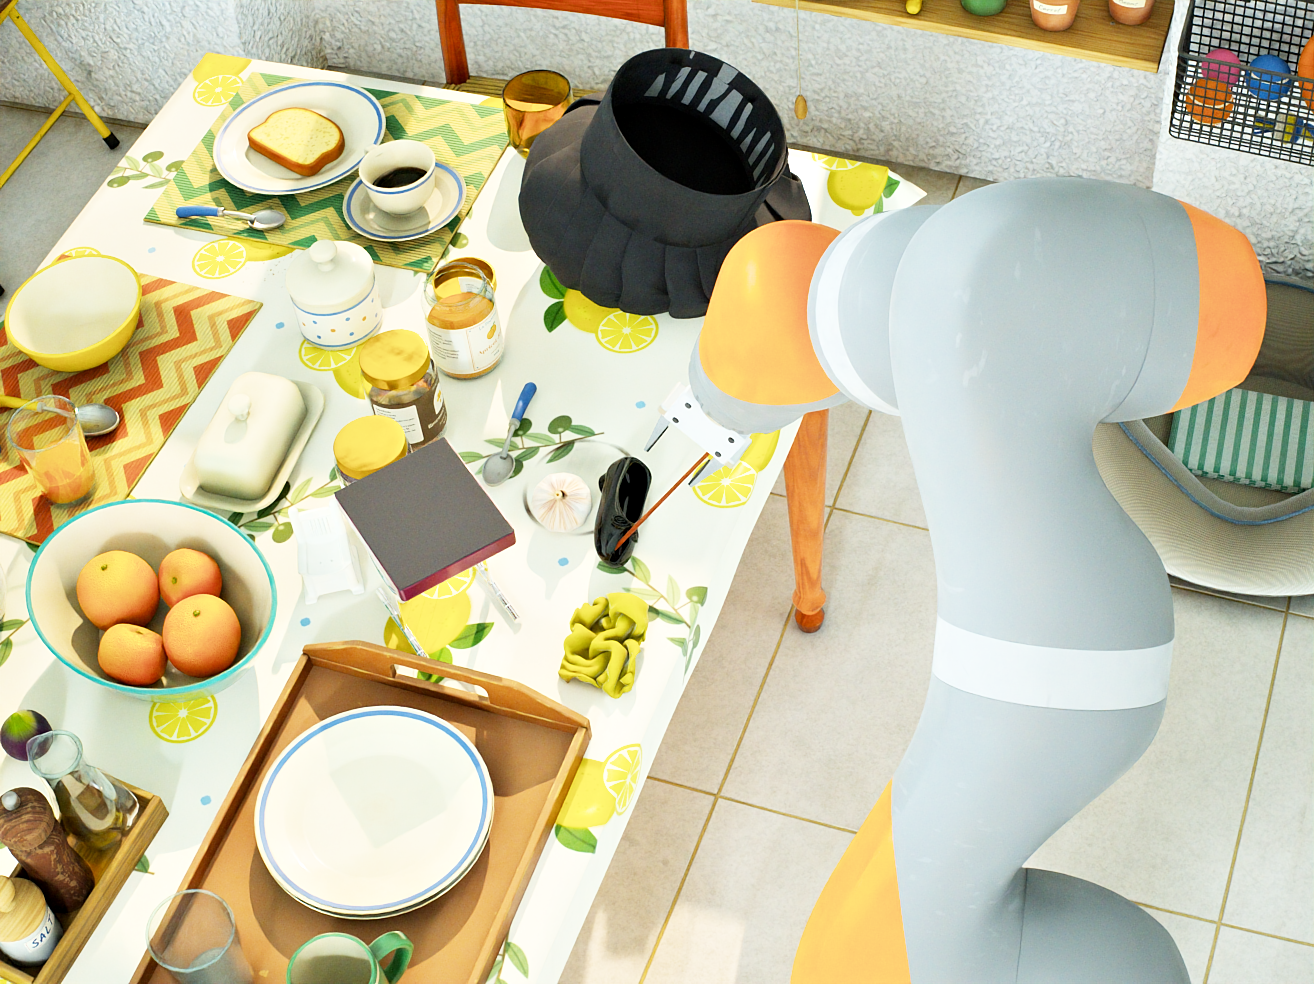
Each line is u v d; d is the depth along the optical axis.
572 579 1.815
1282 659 2.597
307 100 2.284
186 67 3.392
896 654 2.657
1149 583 1.060
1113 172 3.153
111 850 1.647
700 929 2.410
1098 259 1.011
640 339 2.009
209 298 2.094
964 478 1.036
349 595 1.822
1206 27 2.591
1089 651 1.039
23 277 3.295
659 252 1.955
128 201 2.219
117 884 1.621
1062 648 1.040
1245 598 2.668
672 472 1.890
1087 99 3.062
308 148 2.210
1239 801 2.460
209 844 1.629
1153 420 2.803
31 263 3.317
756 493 1.894
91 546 1.818
